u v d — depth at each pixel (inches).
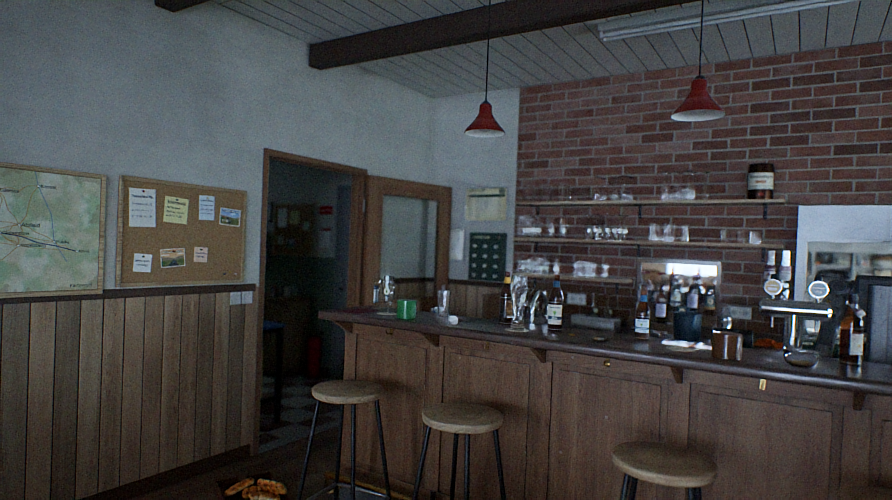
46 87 107.72
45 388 109.61
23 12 104.08
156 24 125.25
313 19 145.16
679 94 170.14
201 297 137.38
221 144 140.34
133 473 124.90
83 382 115.42
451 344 112.44
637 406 93.40
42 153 107.61
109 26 116.91
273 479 133.21
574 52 161.49
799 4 118.07
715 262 163.82
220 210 140.24
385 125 194.12
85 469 116.39
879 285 109.20
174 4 123.56
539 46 157.89
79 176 112.81
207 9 135.61
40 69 106.76
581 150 186.09
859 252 286.72
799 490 81.19
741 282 160.71
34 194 106.34
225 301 143.14
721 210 163.74
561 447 100.29
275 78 153.62
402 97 201.54
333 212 244.50
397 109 199.38
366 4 134.83
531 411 103.76
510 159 199.78
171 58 128.51
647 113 175.09
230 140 142.48
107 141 117.51
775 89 156.87
